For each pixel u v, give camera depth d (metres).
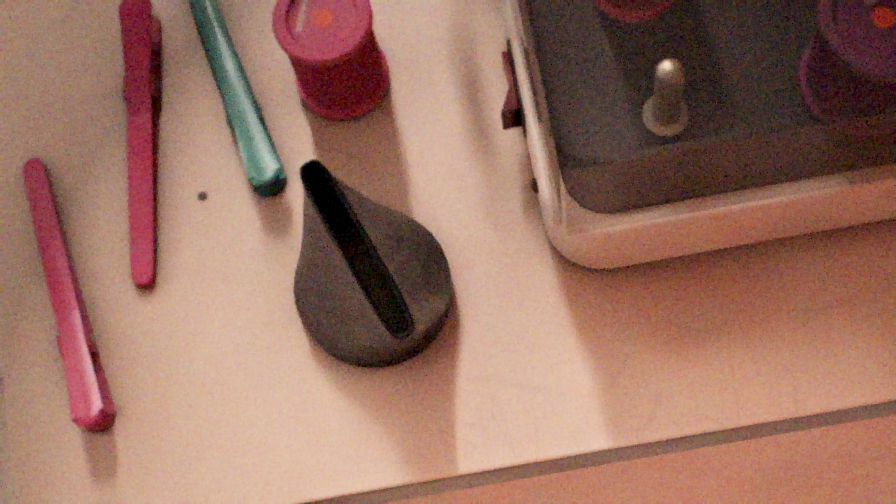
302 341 0.715
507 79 0.706
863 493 1.000
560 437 0.710
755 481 0.885
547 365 0.714
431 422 0.711
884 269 0.721
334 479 0.708
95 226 0.722
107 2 0.736
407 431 0.710
